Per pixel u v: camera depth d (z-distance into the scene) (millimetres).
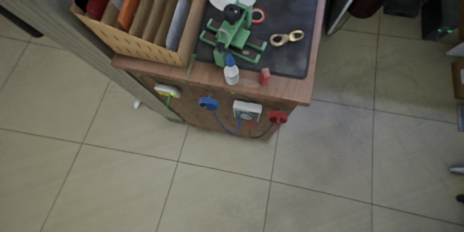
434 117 1290
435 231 1122
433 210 1149
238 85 522
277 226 1115
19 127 1250
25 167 1191
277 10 582
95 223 1115
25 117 1267
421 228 1125
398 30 1458
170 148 1224
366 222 1127
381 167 1206
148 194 1153
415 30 1458
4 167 1190
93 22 430
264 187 1168
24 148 1219
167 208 1134
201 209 1134
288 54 545
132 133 1246
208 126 1161
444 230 1125
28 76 1338
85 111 1281
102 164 1196
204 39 539
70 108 1285
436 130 1269
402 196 1165
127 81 699
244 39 512
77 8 419
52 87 1320
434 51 1415
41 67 1356
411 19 1482
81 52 550
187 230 1106
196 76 528
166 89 615
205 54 542
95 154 1212
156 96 823
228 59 425
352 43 1432
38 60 1368
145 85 675
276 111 598
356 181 1183
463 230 1127
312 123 1274
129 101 1301
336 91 1334
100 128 1253
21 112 1275
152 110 1287
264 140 1235
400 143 1245
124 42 479
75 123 1260
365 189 1172
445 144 1246
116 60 537
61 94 1309
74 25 441
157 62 537
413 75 1367
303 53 546
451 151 1236
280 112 595
